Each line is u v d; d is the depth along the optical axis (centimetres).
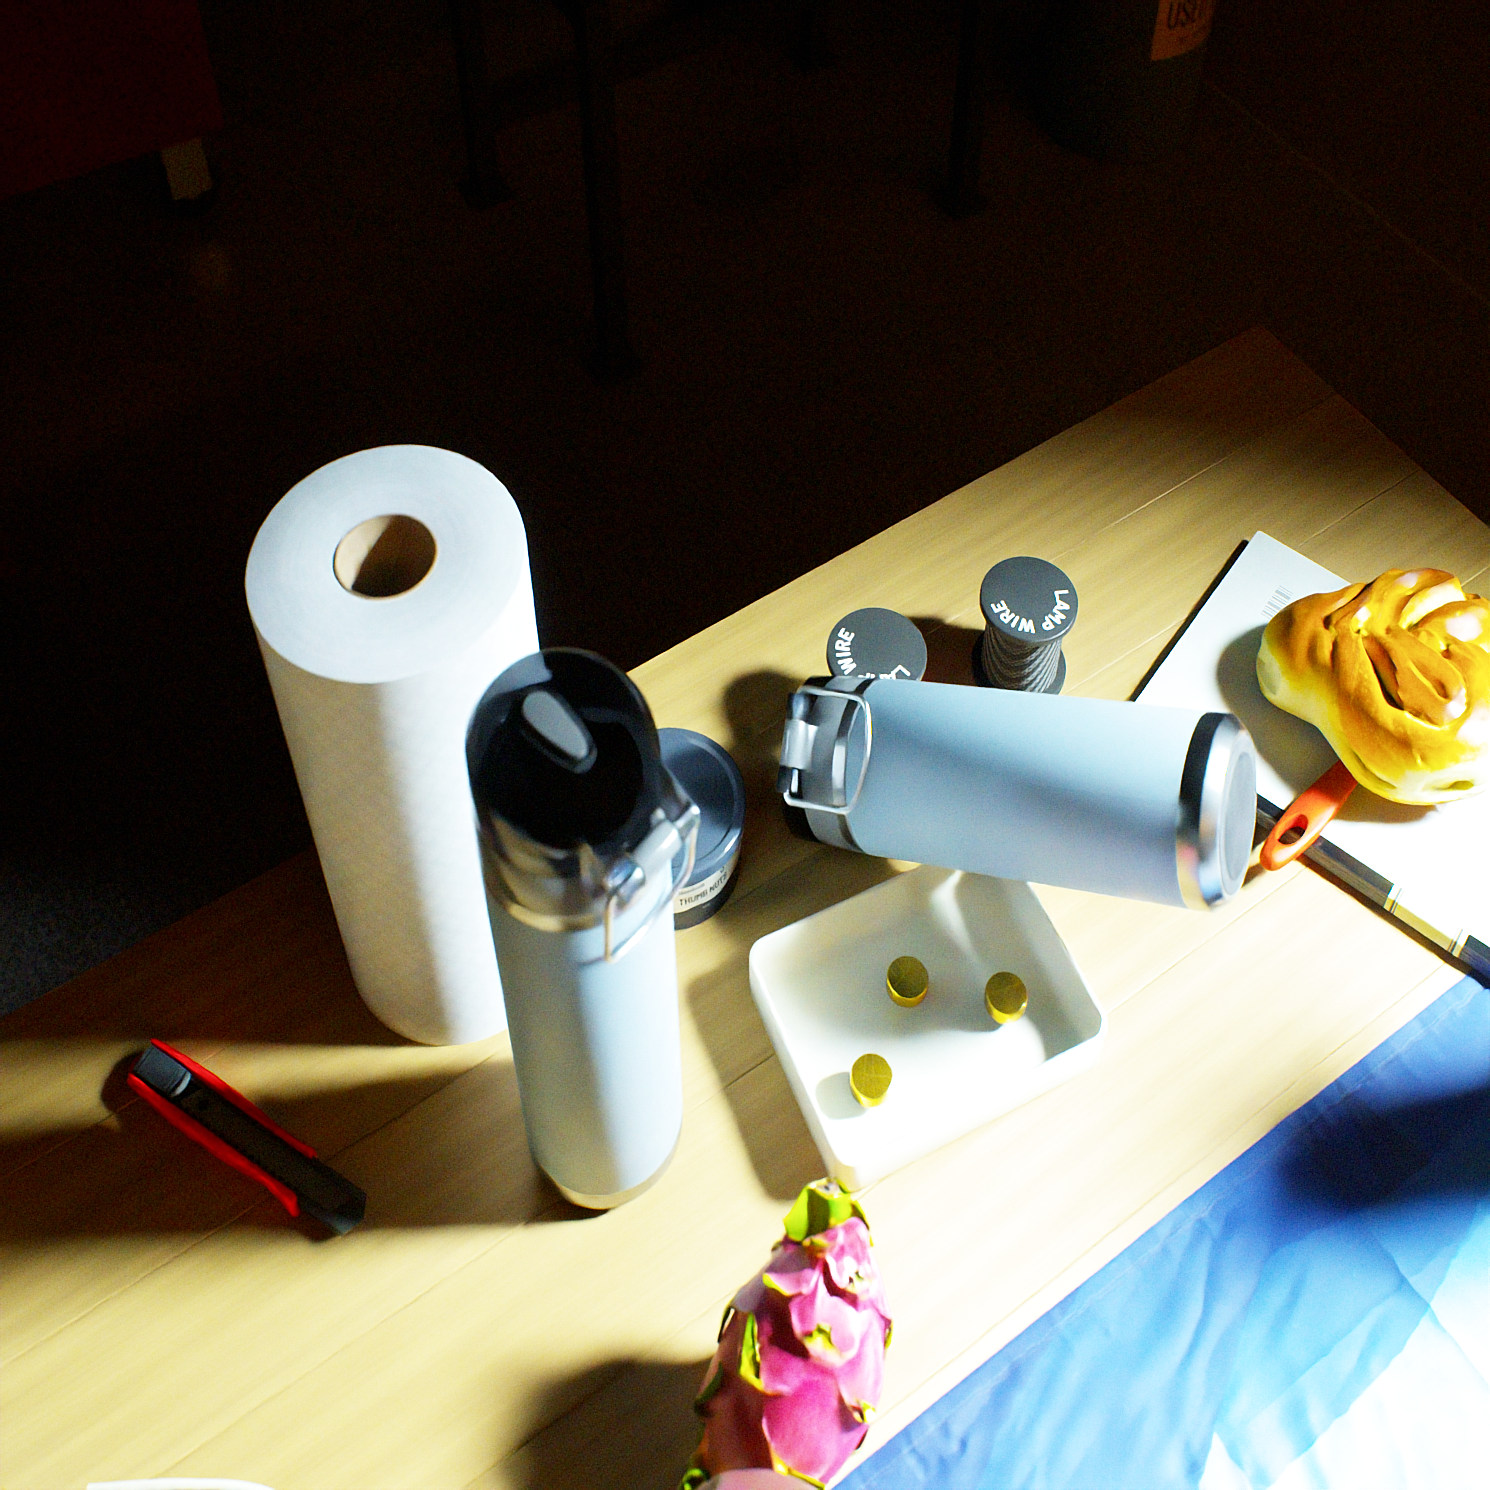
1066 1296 74.0
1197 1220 76.1
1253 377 111.9
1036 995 82.9
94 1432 70.3
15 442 239.5
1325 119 291.6
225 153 283.5
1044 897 86.8
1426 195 278.0
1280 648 91.5
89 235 269.3
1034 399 246.4
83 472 235.8
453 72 299.1
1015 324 256.9
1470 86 298.2
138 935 189.8
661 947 65.5
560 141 286.2
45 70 240.7
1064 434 108.4
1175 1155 78.1
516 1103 79.5
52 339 253.5
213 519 230.3
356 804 69.3
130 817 199.8
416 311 258.0
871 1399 65.1
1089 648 97.2
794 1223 65.7
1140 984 83.7
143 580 223.3
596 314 244.5
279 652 64.8
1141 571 101.0
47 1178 77.1
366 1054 81.1
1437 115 292.5
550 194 276.8
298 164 281.6
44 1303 73.6
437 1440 70.2
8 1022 82.0
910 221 272.8
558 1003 64.1
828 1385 63.8
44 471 235.9
